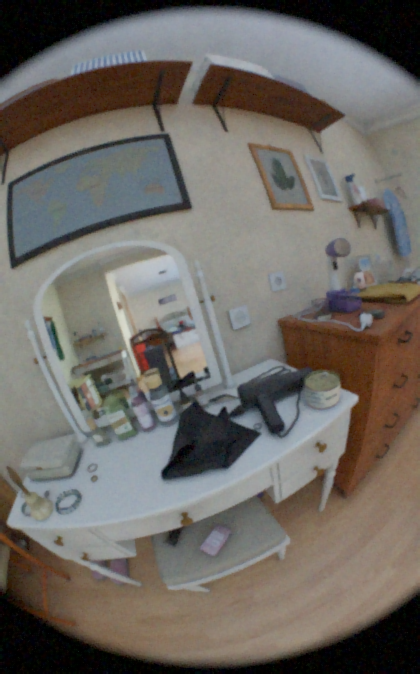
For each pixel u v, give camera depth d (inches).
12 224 17.07
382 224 44.95
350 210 37.83
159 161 23.07
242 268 30.64
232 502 14.78
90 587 11.96
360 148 38.96
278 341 35.09
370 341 17.35
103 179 21.05
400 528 12.07
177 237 26.63
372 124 31.64
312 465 17.92
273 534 14.80
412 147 24.07
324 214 35.05
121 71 8.52
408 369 23.94
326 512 24.79
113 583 14.79
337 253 23.62
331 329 22.46
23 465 13.71
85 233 21.80
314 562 15.59
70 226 21.04
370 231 42.19
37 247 19.62
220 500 14.21
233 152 26.56
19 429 21.86
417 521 10.50
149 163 22.68
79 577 13.70
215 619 8.17
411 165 30.98
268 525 16.21
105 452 19.81
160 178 23.80
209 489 13.14
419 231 45.29
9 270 18.75
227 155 26.37
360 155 38.97
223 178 27.04
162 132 22.00
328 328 22.91
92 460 18.50
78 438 22.08
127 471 16.47
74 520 10.07
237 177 27.73
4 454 20.50
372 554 11.03
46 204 18.79
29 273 20.21
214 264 29.07
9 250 17.67
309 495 30.33
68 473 15.46
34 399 22.72
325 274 36.99
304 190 31.98
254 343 33.44
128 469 16.74
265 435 17.52
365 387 19.79
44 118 10.75
